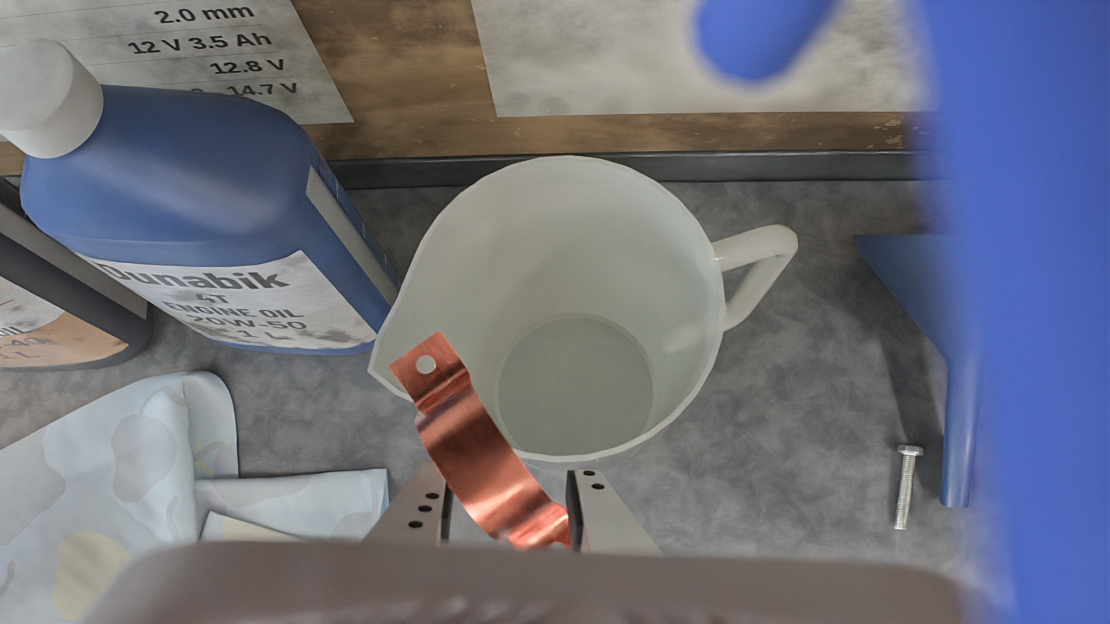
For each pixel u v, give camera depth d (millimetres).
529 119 426
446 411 238
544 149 456
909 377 446
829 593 77
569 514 243
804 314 459
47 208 305
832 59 369
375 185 496
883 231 468
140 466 454
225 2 336
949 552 421
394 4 339
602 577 77
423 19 349
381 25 353
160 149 294
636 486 442
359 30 356
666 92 399
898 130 427
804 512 432
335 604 71
